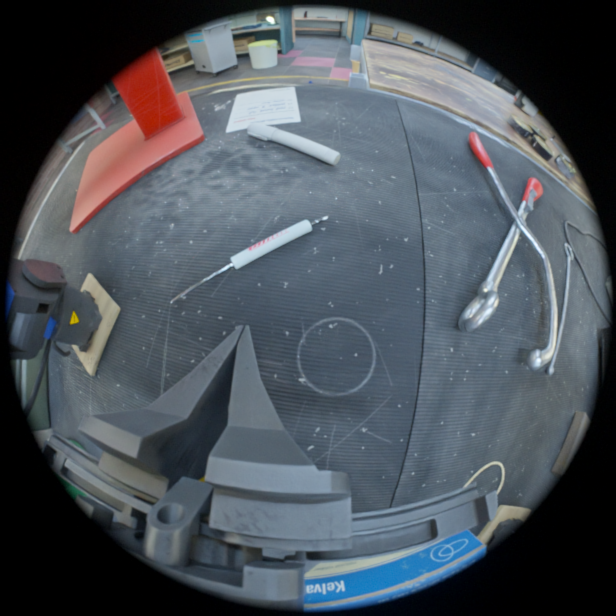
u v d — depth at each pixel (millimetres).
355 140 251
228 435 53
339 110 271
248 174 236
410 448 172
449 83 339
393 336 195
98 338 185
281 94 286
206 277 200
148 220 225
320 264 210
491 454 164
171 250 215
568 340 189
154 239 219
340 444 175
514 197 243
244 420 62
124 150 255
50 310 105
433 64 390
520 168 267
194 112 267
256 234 217
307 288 205
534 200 233
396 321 198
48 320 108
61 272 131
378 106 279
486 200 235
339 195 228
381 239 216
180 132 252
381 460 171
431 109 291
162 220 224
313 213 222
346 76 1572
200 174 239
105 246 220
